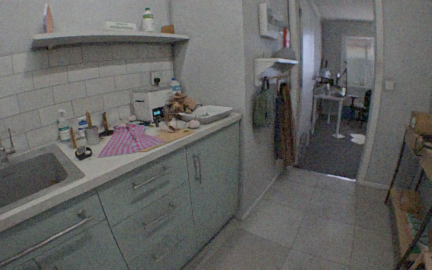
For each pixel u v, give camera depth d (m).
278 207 1.692
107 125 1.074
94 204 0.593
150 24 1.139
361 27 3.661
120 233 0.689
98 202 0.605
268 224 1.502
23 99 0.740
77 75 0.964
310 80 2.479
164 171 0.792
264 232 1.423
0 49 0.592
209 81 1.376
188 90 1.518
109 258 0.650
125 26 1.000
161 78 1.471
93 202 0.590
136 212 0.751
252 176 1.557
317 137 3.290
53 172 0.799
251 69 1.268
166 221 0.897
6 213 0.353
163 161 0.834
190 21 1.323
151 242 0.831
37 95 0.799
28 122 0.779
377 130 1.596
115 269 0.674
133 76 1.273
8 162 0.641
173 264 0.983
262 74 1.378
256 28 1.254
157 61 1.410
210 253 1.268
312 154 2.666
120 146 0.814
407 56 1.226
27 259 0.390
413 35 1.125
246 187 1.496
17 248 0.368
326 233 1.306
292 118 1.673
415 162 1.379
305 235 1.331
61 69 0.881
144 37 1.133
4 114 0.667
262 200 1.814
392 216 1.276
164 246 0.906
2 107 0.653
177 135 0.916
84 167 0.635
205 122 1.075
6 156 0.636
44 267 0.434
